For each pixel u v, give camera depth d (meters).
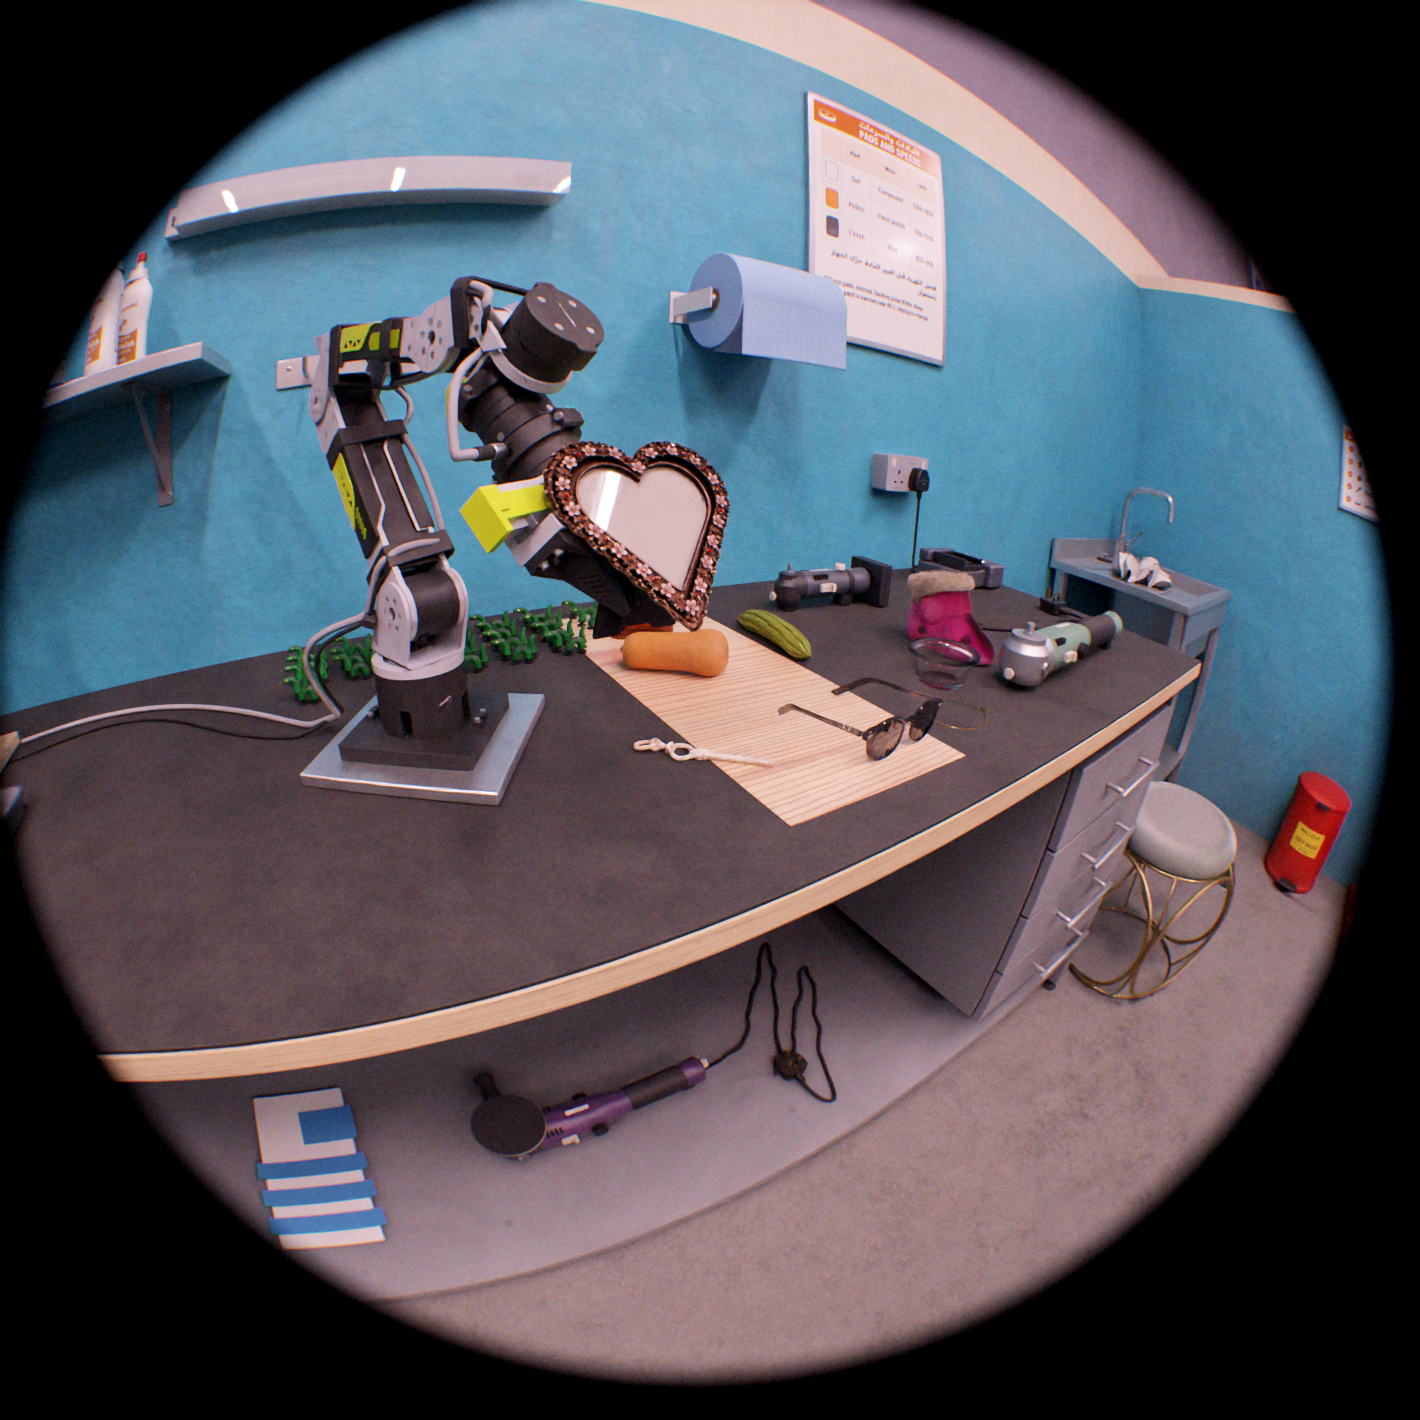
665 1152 0.843
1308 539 1.440
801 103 0.916
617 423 1.027
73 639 0.627
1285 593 1.587
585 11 0.635
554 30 0.637
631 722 0.683
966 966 1.002
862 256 1.122
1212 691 1.972
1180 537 2.006
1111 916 1.527
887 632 1.005
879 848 0.486
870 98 0.974
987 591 1.327
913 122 1.050
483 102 0.665
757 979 1.234
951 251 1.250
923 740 0.659
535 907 0.412
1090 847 0.944
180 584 0.728
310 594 0.859
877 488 1.347
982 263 1.314
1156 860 1.121
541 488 0.387
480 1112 0.793
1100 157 1.454
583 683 0.774
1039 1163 0.840
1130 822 1.085
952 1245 0.707
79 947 0.259
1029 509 1.730
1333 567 1.350
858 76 0.934
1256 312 1.335
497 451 0.384
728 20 0.752
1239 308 1.402
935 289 1.250
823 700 0.749
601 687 0.765
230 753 0.558
